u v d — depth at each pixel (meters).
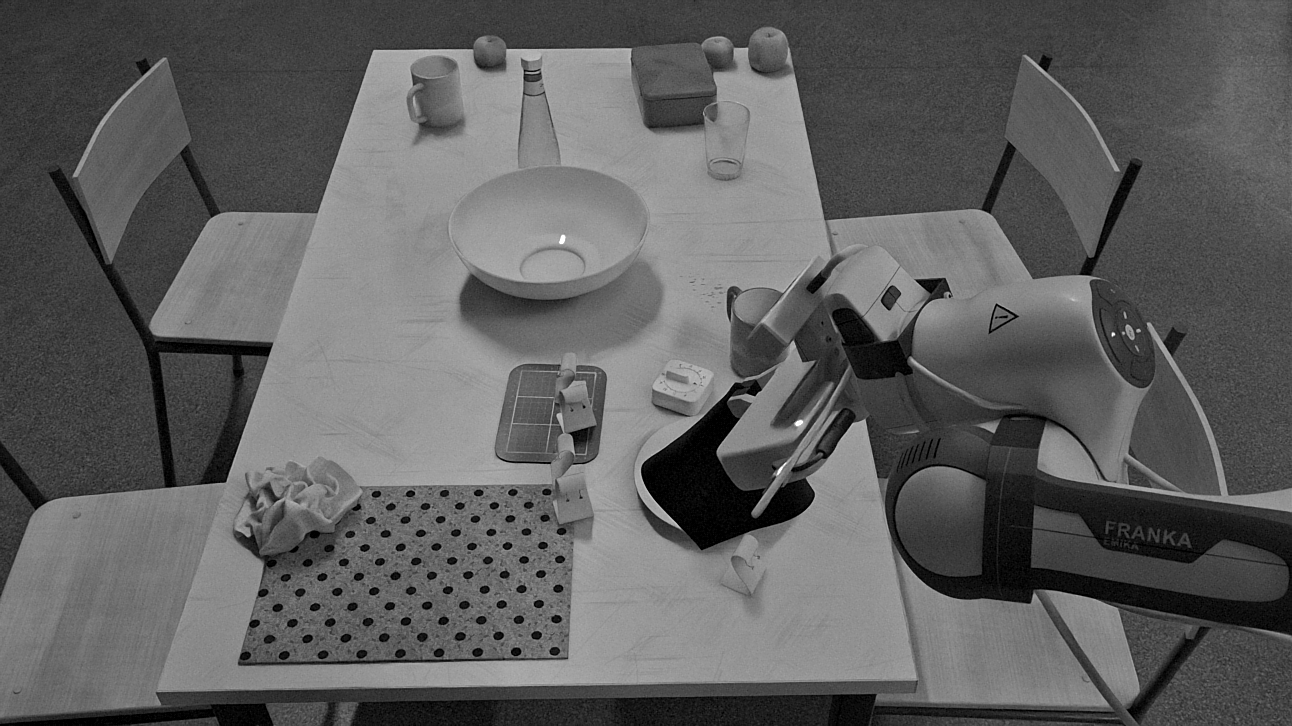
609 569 1.354
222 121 3.492
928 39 3.897
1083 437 0.731
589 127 2.064
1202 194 3.239
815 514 1.417
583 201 1.806
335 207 1.881
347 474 1.434
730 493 0.997
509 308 1.698
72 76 3.685
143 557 1.723
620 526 1.401
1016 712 1.566
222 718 1.324
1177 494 0.625
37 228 3.092
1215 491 1.405
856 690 1.260
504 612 1.306
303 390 1.570
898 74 3.722
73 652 1.603
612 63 2.234
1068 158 2.087
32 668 1.584
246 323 2.111
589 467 1.471
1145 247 3.058
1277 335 2.804
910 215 2.368
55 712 1.536
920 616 1.654
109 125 1.998
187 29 3.921
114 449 2.508
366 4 4.064
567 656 1.264
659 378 1.550
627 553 1.371
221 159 3.340
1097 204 1.964
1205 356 2.747
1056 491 0.645
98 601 1.665
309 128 3.465
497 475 1.460
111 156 2.004
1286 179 3.296
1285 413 2.610
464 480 1.453
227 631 1.289
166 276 2.946
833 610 1.314
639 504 1.426
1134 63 3.784
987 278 2.219
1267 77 3.722
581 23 3.967
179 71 3.711
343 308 1.696
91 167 1.918
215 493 1.814
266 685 1.240
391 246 1.806
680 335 1.656
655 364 1.612
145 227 3.098
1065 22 3.993
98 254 1.966
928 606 1.667
